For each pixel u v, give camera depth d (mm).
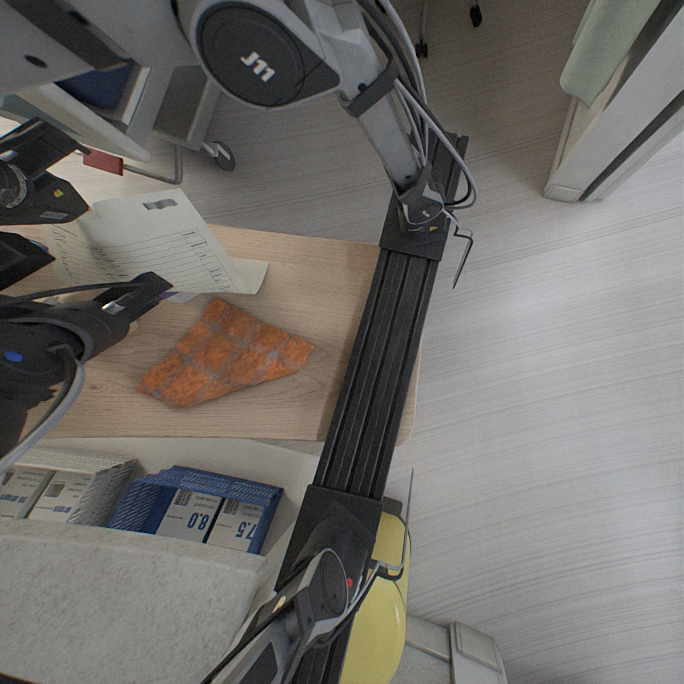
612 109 1093
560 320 1477
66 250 490
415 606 1292
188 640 500
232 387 571
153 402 595
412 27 1736
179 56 216
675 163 1606
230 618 503
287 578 409
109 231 454
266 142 1629
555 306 1488
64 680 498
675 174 1597
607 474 1368
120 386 600
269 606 387
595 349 1455
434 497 1348
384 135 326
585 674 1270
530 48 1715
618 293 1499
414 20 1742
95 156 1409
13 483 1054
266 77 219
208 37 195
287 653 328
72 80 930
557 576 1310
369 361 565
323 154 1622
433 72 1698
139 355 608
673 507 1353
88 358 325
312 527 517
